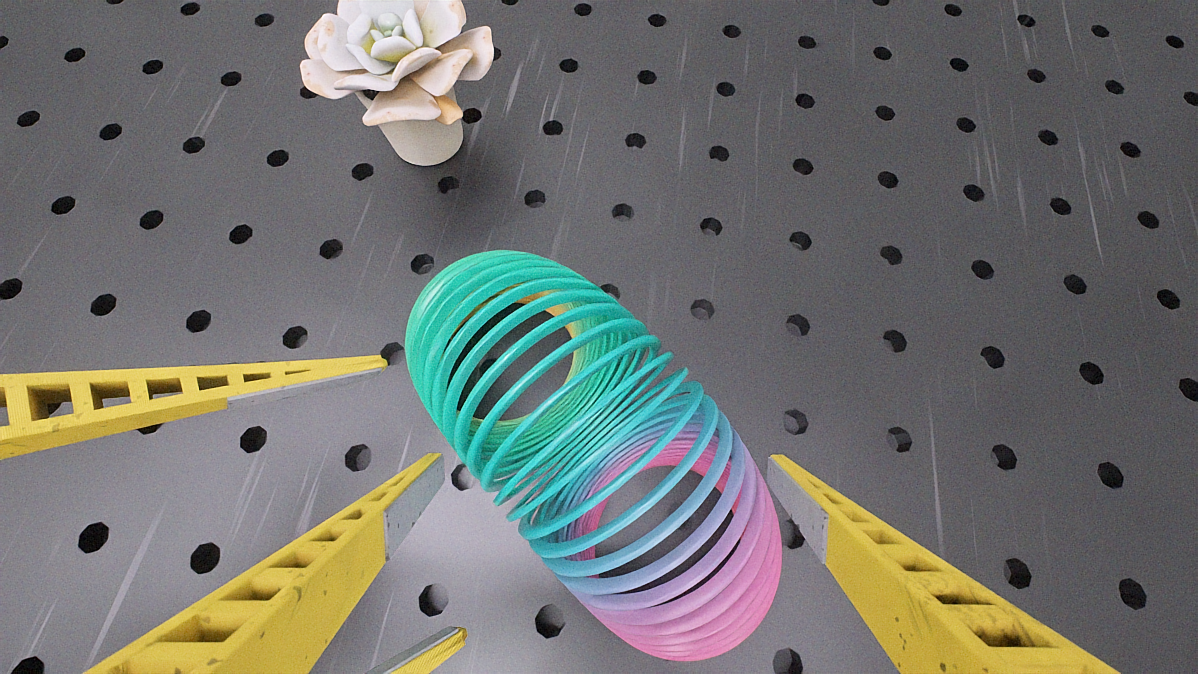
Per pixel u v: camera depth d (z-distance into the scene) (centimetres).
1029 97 32.2
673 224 28.1
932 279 27.4
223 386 13.5
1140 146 31.0
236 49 31.6
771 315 26.3
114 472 22.7
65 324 25.0
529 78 31.5
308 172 28.6
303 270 26.4
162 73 30.8
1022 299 27.1
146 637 7.3
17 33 31.6
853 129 30.9
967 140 30.8
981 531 22.9
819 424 24.4
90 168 28.3
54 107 29.7
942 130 31.0
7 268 26.0
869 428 24.4
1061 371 25.7
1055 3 35.4
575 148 29.7
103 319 25.2
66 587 21.0
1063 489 23.6
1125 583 22.9
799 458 23.8
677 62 32.4
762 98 31.5
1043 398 25.2
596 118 30.6
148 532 21.9
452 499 22.7
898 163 30.0
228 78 31.2
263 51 31.7
